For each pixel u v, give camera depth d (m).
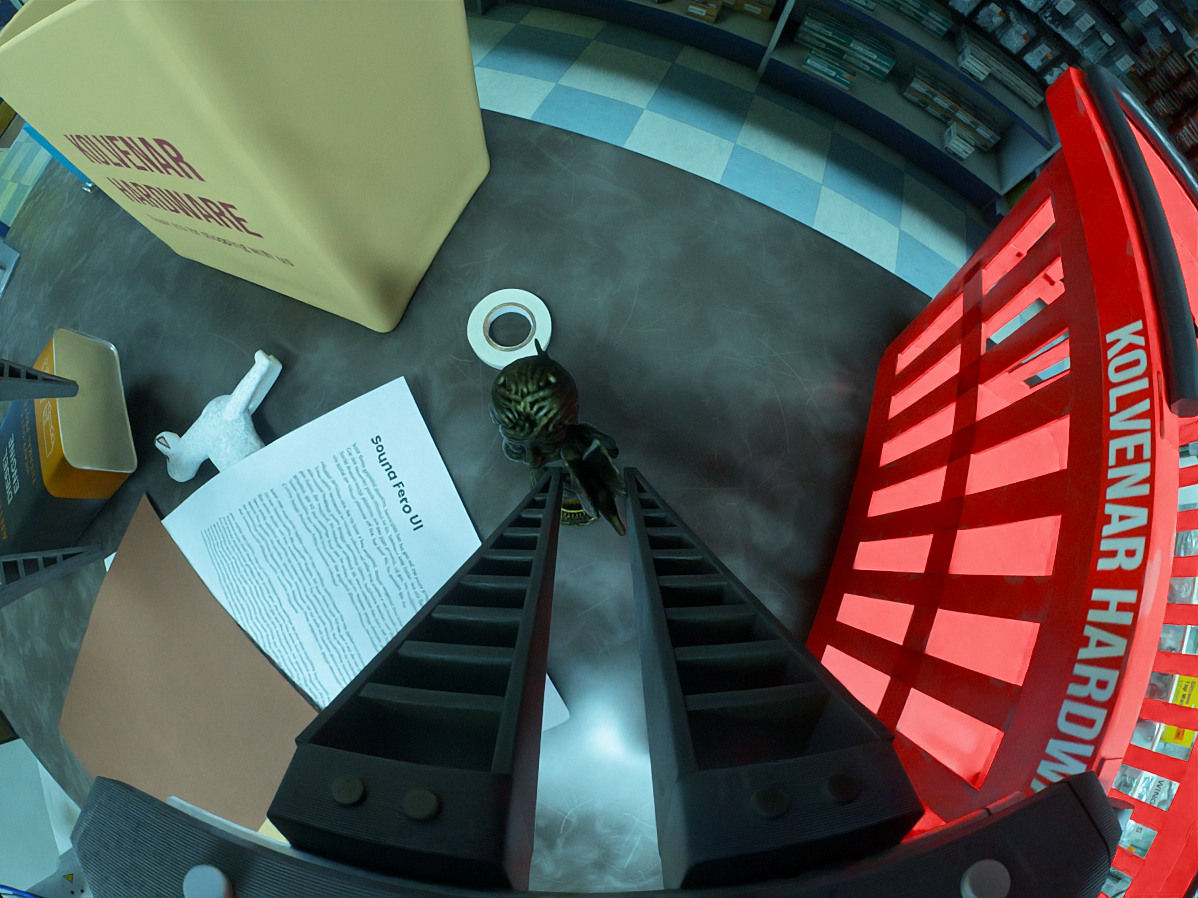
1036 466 0.301
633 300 0.295
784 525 0.281
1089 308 0.105
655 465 0.281
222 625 0.238
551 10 1.394
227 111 0.094
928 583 0.171
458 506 0.265
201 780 0.217
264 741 0.229
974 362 0.180
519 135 0.310
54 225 0.271
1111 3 0.459
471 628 0.081
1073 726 0.062
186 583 0.240
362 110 0.154
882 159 1.386
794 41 1.287
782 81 1.353
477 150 0.268
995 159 1.303
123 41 0.055
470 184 0.285
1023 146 1.130
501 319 0.287
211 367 0.268
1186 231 0.105
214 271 0.278
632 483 0.144
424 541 0.260
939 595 0.159
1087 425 0.101
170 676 0.228
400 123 0.183
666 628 0.078
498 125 0.310
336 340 0.278
